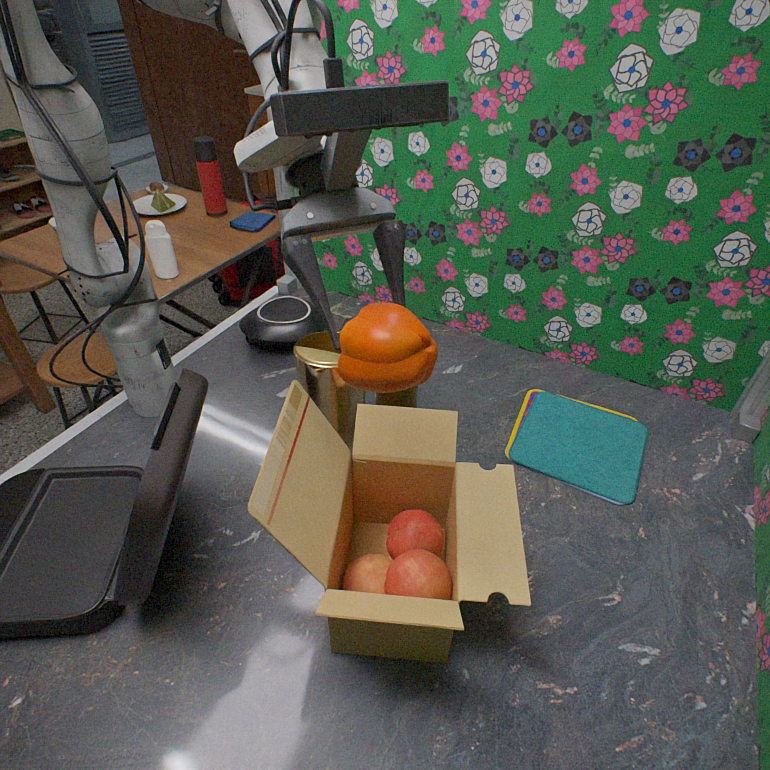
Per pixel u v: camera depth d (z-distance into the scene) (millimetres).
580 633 700
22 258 1642
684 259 933
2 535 734
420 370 428
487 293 1161
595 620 715
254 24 458
